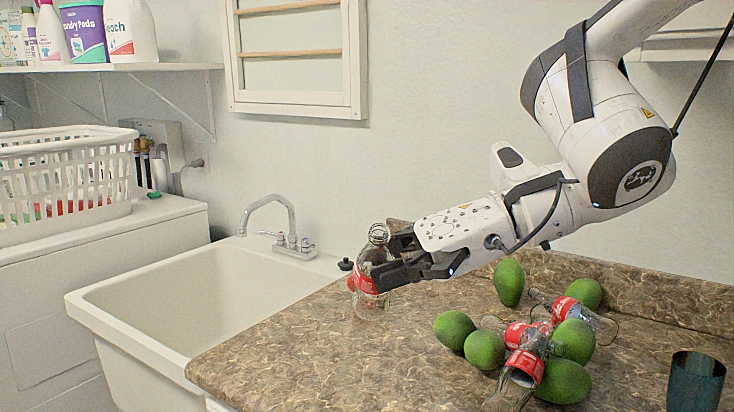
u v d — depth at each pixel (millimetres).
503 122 1047
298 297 1395
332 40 1260
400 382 772
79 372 1334
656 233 921
